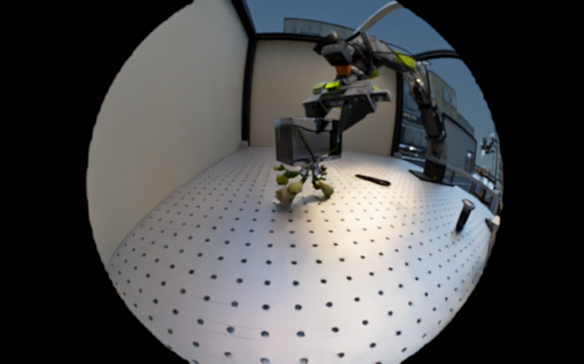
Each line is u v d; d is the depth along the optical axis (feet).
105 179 0.263
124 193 0.408
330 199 0.942
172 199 0.780
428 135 1.408
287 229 0.651
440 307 0.196
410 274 0.388
